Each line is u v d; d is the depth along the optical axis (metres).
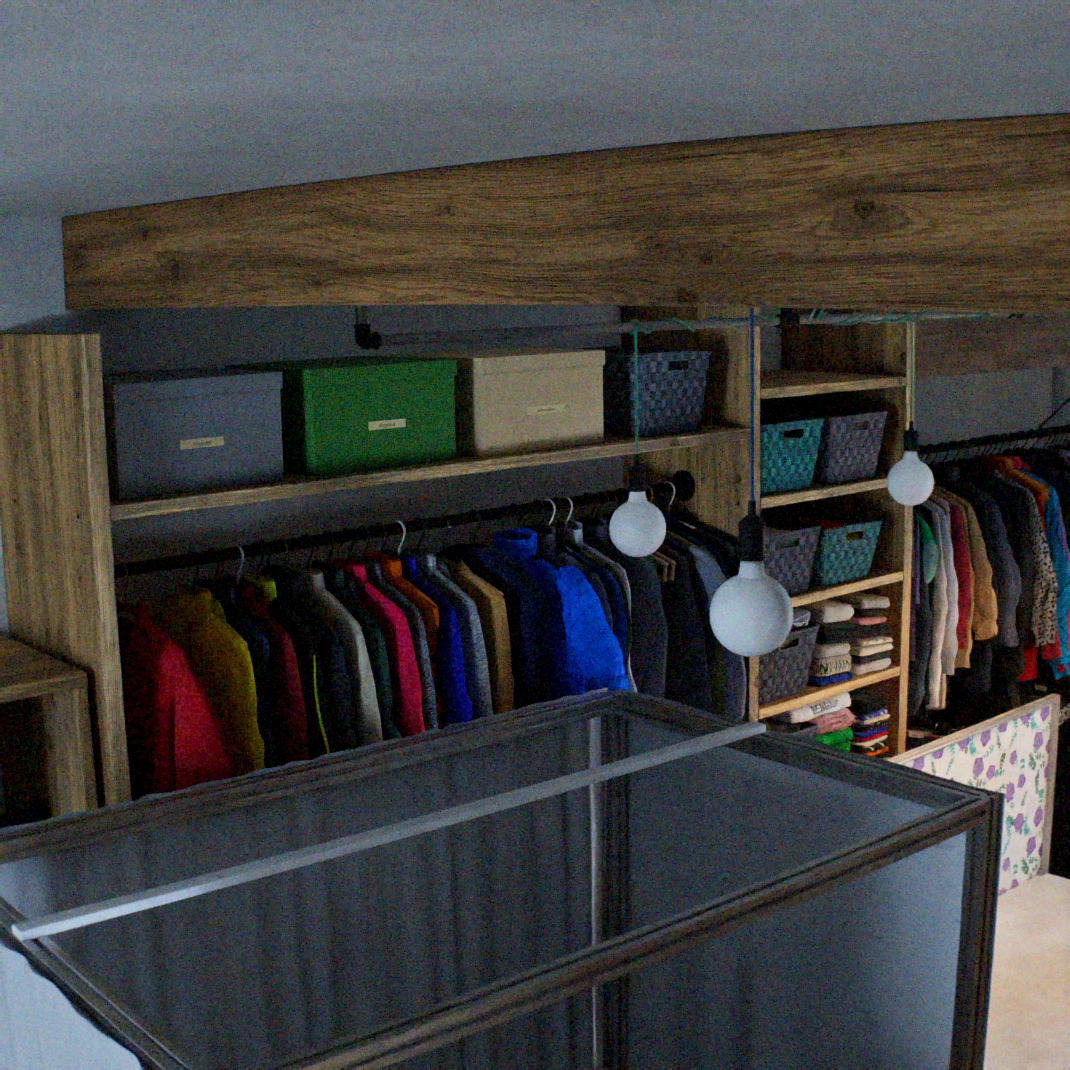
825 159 1.670
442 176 2.184
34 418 2.966
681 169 1.835
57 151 1.681
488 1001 1.956
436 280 2.226
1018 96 1.321
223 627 3.150
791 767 3.082
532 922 3.410
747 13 0.909
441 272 2.214
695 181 1.821
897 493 4.003
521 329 3.109
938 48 1.042
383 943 3.146
